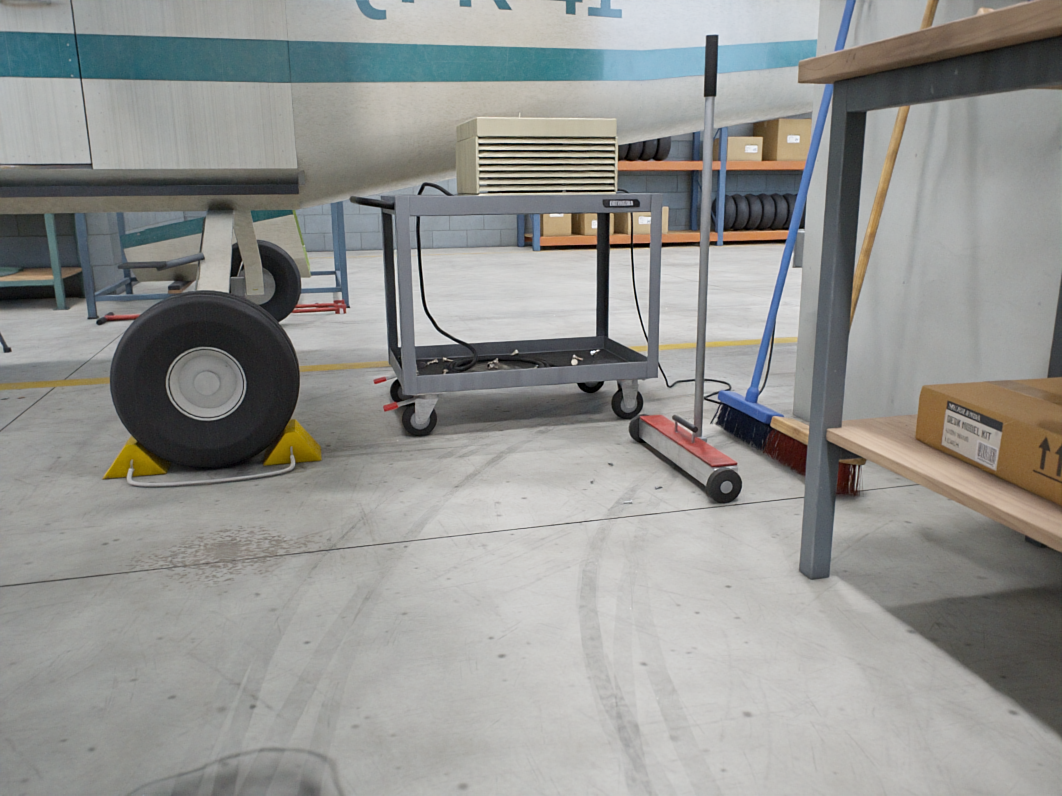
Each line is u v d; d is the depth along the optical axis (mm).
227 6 2481
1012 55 1007
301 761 1044
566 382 2431
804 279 2488
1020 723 1104
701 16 3032
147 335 2006
